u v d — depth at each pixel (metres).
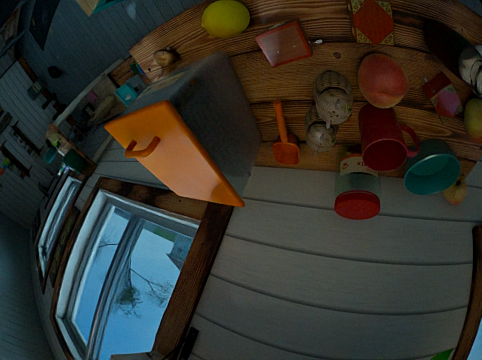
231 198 0.351
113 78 1.166
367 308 0.257
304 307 0.314
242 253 0.435
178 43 0.274
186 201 0.573
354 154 0.326
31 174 1.838
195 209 0.541
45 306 0.591
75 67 1.310
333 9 0.152
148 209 0.654
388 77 0.152
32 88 1.389
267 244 0.426
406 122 0.244
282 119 0.324
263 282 0.377
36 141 1.865
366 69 0.172
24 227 1.655
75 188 1.378
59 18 0.642
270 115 0.376
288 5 0.172
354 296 0.284
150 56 0.312
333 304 0.294
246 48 0.258
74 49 1.062
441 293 0.175
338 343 0.238
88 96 1.369
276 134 0.420
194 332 0.344
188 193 0.416
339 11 0.151
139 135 0.255
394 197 0.354
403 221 0.315
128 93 1.036
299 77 0.276
